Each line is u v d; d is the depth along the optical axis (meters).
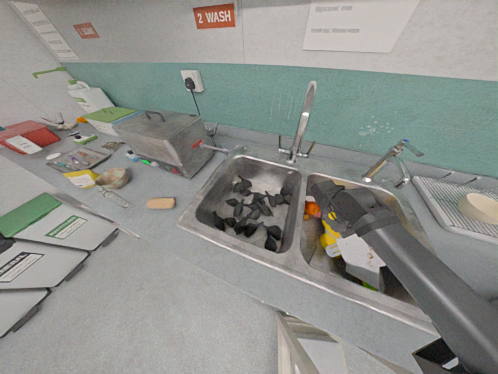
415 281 0.150
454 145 0.430
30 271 0.772
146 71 0.651
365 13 0.307
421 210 0.434
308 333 0.682
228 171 0.618
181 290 0.913
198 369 0.675
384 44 0.332
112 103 0.904
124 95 0.846
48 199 0.837
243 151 0.659
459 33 0.281
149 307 0.846
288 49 0.412
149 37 0.527
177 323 0.797
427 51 0.316
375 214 0.207
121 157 0.645
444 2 0.262
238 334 0.768
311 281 0.302
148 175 0.555
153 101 0.793
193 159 0.509
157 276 0.969
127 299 0.872
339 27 0.339
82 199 0.466
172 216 0.424
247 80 0.522
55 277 0.882
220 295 0.898
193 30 0.460
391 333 0.244
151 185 0.516
